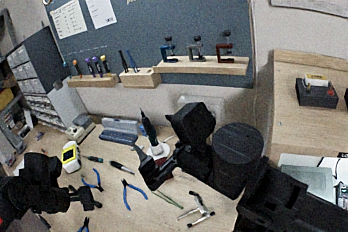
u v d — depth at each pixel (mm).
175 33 496
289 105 292
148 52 573
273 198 208
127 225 486
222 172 222
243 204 226
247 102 565
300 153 234
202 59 474
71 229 484
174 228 459
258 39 430
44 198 275
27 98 940
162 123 793
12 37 837
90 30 600
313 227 163
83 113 969
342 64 321
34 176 278
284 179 223
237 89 552
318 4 283
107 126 874
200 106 255
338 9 259
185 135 254
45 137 930
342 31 295
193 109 248
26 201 218
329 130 228
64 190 374
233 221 438
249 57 455
